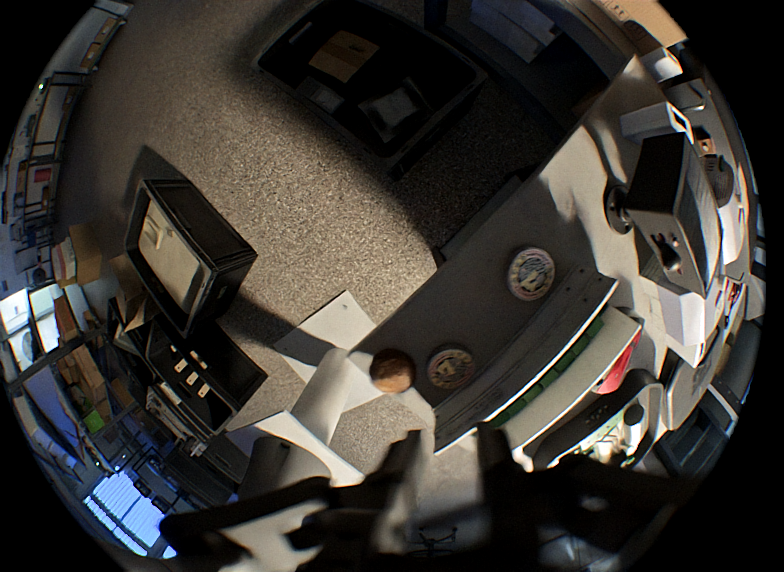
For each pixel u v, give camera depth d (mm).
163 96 920
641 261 193
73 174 1261
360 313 1034
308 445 528
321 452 529
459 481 1264
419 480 77
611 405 211
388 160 590
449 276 236
